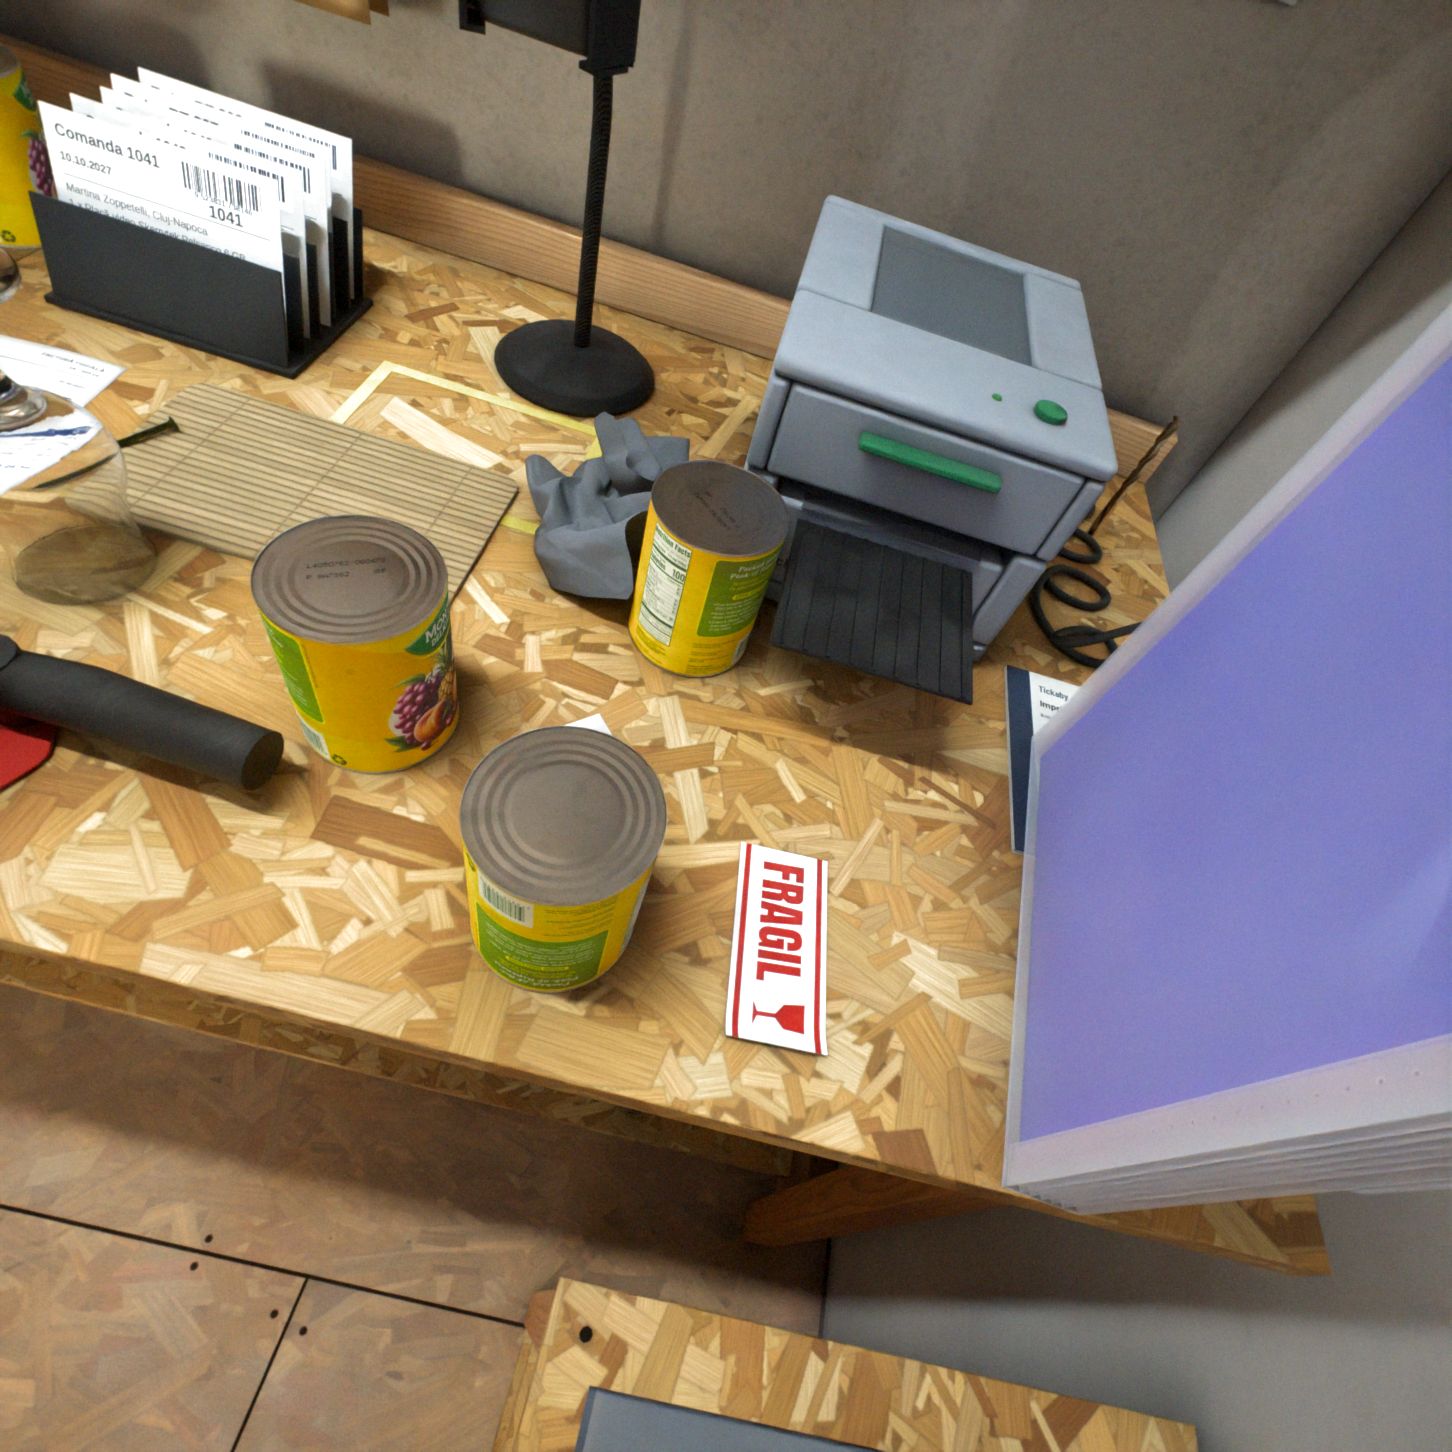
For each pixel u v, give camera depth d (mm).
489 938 321
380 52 612
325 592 326
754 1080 350
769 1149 989
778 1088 350
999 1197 356
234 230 517
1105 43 534
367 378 569
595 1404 394
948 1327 749
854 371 403
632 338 684
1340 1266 408
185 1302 916
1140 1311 528
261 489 479
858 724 486
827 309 436
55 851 338
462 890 369
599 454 580
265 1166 1007
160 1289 918
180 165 498
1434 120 534
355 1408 898
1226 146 564
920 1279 827
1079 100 559
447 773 402
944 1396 430
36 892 327
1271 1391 425
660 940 377
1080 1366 567
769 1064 356
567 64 596
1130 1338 530
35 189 548
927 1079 368
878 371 409
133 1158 981
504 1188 1053
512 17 374
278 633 317
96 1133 987
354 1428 889
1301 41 516
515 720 430
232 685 403
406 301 637
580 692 451
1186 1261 504
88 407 490
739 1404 408
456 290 664
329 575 332
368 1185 1020
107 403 496
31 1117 981
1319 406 615
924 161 603
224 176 499
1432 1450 347
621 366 629
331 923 347
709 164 630
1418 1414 356
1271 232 599
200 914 337
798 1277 1072
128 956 321
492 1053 332
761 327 695
